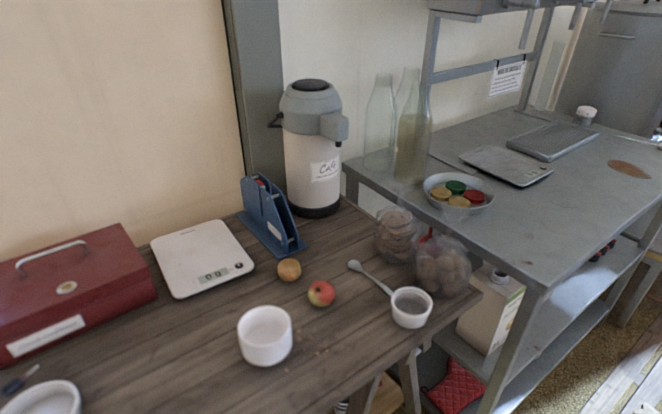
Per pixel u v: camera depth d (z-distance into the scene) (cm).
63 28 71.6
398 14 117.0
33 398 58.0
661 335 163.3
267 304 75.9
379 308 75.4
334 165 94.7
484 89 161.3
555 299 120.6
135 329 70.4
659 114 145.8
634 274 194.2
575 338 146.8
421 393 127.7
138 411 58.0
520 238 84.8
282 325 68.1
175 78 86.7
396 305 74.0
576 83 152.3
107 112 82.0
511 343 86.1
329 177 95.2
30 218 82.0
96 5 73.0
